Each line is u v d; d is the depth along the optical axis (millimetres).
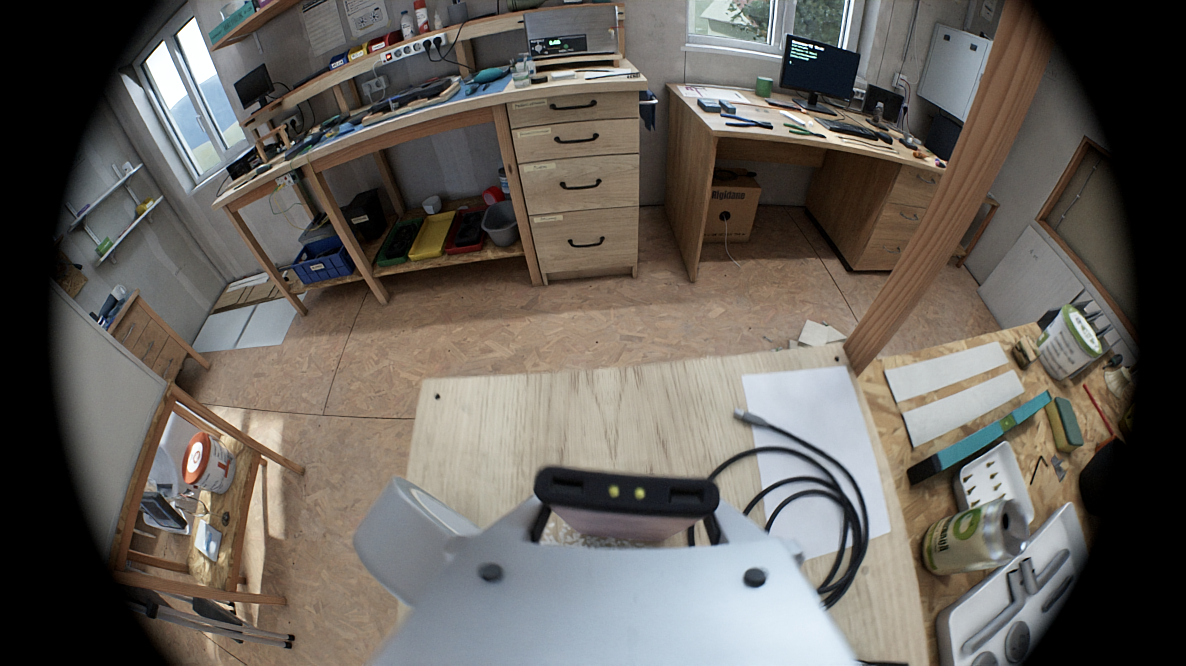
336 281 1485
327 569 816
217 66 789
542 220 1319
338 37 971
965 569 146
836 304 1449
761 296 1505
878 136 1069
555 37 943
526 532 118
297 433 1169
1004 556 110
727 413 291
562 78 918
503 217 1585
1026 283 1021
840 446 255
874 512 210
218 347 1539
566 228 1358
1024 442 237
